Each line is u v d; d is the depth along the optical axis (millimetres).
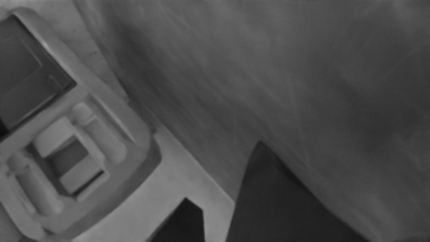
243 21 90
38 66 170
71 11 227
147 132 159
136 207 358
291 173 94
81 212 149
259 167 75
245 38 95
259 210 51
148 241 100
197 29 118
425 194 78
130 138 154
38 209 139
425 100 59
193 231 113
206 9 103
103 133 155
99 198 151
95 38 345
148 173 176
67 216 145
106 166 146
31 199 140
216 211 358
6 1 188
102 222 352
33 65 170
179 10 120
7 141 154
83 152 156
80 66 172
